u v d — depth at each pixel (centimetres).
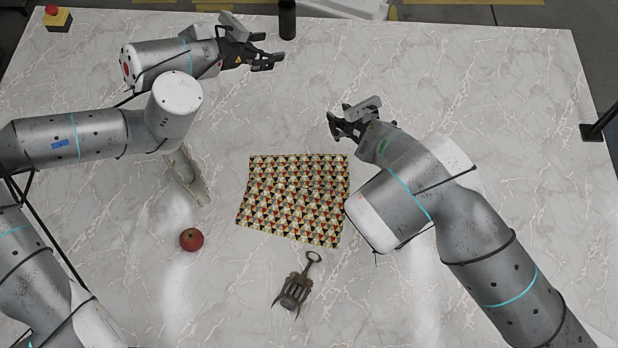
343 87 147.9
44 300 69.8
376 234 63.5
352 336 111.7
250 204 127.7
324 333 112.0
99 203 127.8
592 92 241.2
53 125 87.4
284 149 136.7
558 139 139.3
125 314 113.6
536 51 156.1
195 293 116.3
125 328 112.1
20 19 262.7
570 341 65.7
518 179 132.6
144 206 127.5
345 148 137.0
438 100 145.8
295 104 144.6
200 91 93.6
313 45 156.4
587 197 130.0
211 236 123.5
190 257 120.7
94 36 157.6
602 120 133.1
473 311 114.7
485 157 136.0
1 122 140.4
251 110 143.3
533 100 146.2
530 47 156.9
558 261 121.1
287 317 113.7
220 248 122.0
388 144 99.0
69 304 71.4
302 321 113.3
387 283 117.9
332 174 132.4
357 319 113.6
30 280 70.1
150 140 98.9
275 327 112.5
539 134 140.1
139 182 131.1
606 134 223.3
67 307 70.9
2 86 147.0
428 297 116.3
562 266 120.4
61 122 88.4
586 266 120.5
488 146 137.8
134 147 96.8
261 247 122.2
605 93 240.9
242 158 135.1
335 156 135.2
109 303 114.9
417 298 116.2
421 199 62.8
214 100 145.0
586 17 267.5
